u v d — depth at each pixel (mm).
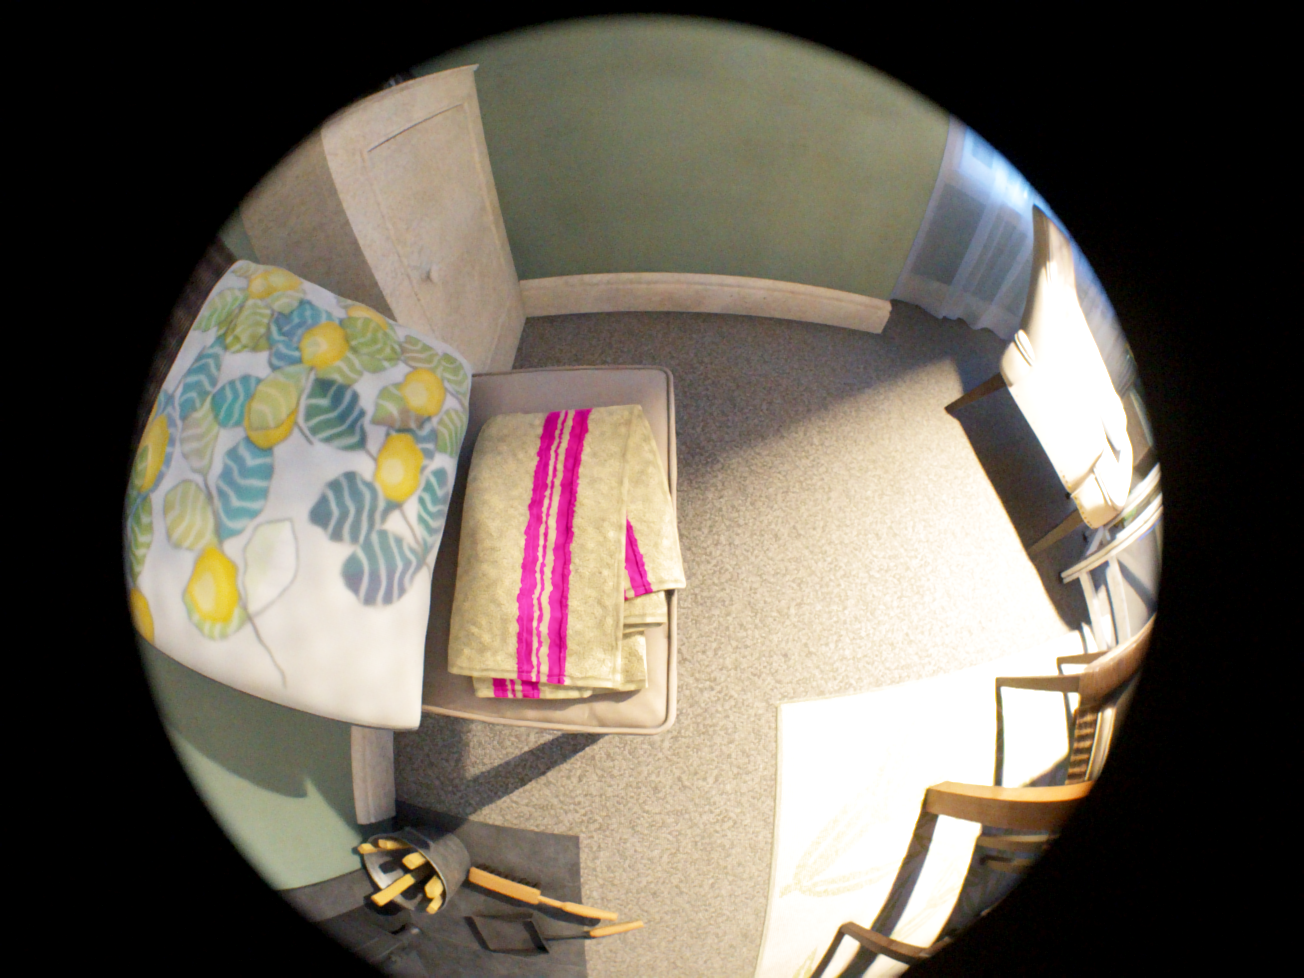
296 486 218
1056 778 573
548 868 645
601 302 1185
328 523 230
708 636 847
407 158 383
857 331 1207
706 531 934
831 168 679
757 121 586
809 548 915
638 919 594
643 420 422
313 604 216
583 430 403
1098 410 491
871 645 825
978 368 1183
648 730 342
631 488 400
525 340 1179
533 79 455
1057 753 616
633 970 518
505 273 974
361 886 430
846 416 1059
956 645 809
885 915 523
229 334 166
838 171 683
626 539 378
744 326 1193
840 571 893
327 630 226
